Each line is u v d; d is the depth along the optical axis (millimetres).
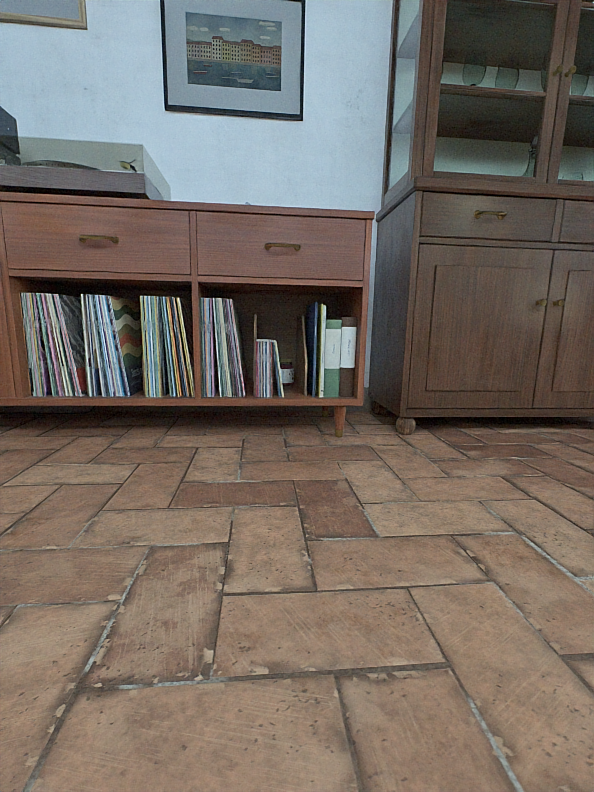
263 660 445
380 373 1565
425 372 1328
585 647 472
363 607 532
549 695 409
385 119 1539
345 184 1571
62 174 1073
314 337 1264
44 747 350
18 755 342
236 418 1580
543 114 1284
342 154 1548
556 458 1170
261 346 1251
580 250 1306
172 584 570
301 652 457
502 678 428
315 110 1509
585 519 793
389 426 1504
